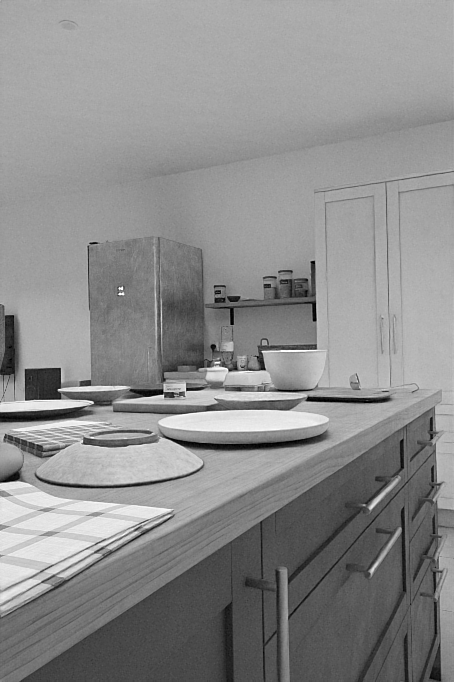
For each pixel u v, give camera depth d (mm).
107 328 4089
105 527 412
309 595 750
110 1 2344
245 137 3874
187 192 4576
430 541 1696
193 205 4549
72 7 2380
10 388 5513
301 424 935
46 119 3512
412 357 3296
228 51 2755
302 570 730
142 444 628
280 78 3040
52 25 2508
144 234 4773
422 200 3272
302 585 728
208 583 517
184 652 494
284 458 700
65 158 4222
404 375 3317
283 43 2692
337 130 3782
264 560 626
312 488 769
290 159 4162
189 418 991
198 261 4415
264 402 1057
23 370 5432
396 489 1248
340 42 2693
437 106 3434
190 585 490
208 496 524
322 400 1468
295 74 2999
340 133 3836
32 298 5378
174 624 467
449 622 2138
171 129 3709
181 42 2666
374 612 1083
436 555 1473
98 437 664
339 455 814
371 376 3406
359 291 3441
